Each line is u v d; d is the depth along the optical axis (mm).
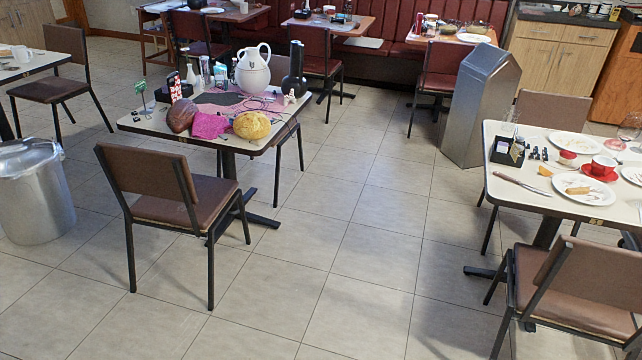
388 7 4449
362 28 3749
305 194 2813
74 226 2439
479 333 1928
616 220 1466
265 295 2064
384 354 1815
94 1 5631
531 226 2622
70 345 1788
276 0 4767
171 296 2034
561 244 1245
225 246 2350
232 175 2365
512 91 2925
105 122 3363
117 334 1843
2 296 1991
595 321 1452
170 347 1800
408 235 2498
